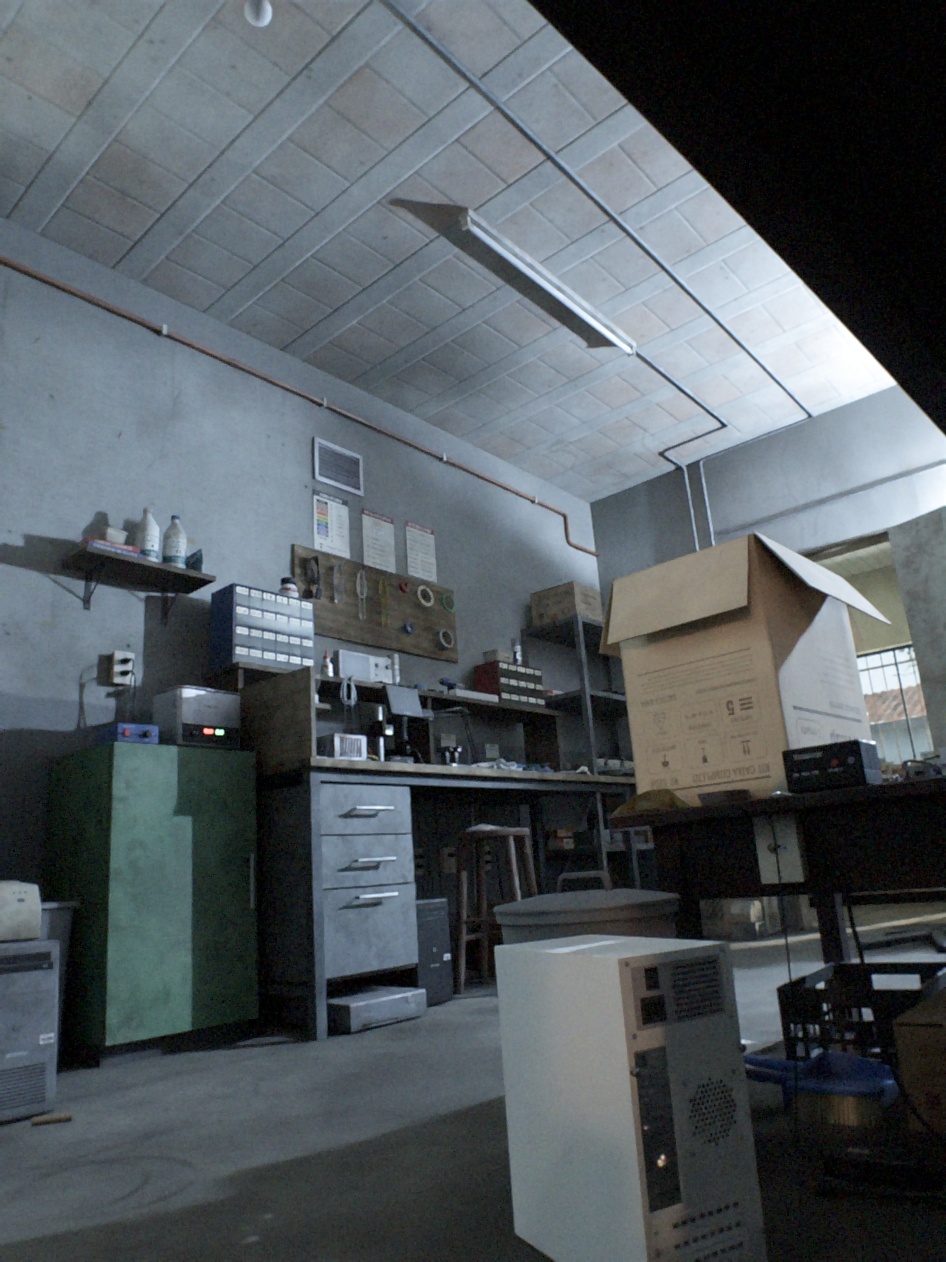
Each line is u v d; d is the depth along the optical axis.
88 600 2.903
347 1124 1.581
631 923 1.237
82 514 2.971
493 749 4.428
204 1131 1.581
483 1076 1.888
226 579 3.388
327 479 3.936
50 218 3.004
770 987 2.771
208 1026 2.416
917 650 4.241
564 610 4.739
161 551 3.187
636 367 4.260
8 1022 1.713
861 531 4.574
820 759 1.340
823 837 1.390
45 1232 1.116
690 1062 0.893
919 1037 1.304
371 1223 1.108
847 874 1.354
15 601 2.720
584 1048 0.930
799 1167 1.185
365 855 2.764
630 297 3.713
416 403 4.452
